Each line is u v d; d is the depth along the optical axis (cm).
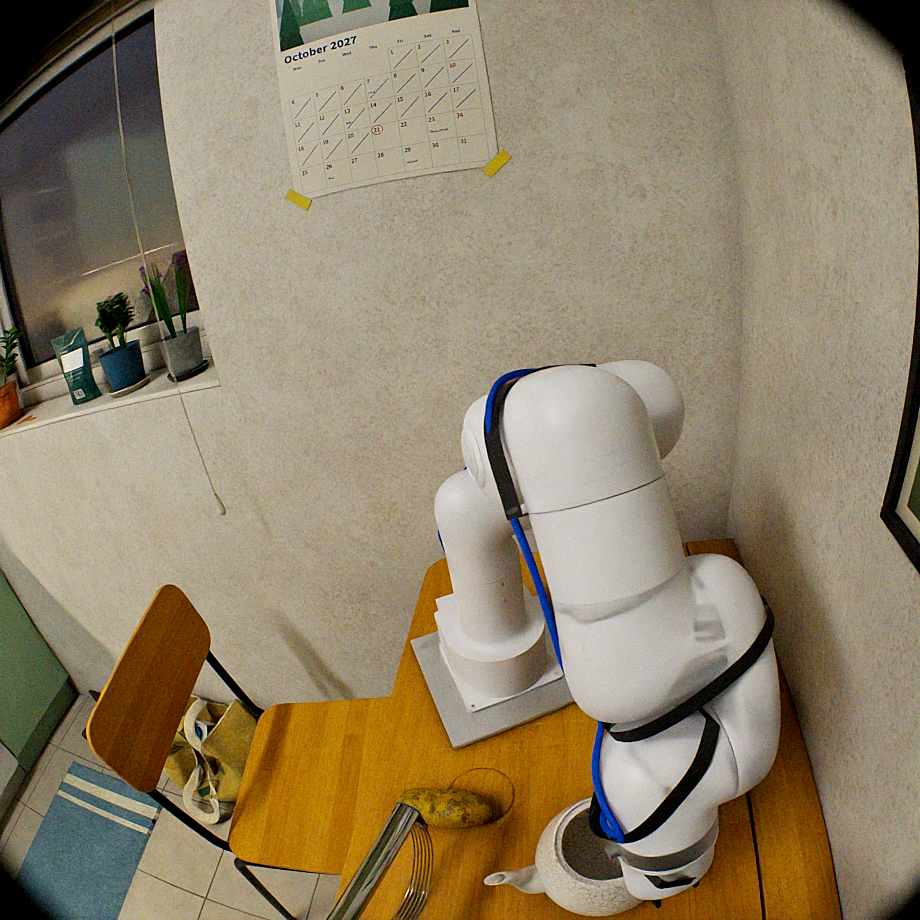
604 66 54.8
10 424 104.2
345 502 95.2
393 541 98.3
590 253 69.1
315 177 67.1
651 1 48.0
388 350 80.1
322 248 72.8
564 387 26.2
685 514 88.1
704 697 26.0
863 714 37.0
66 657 148.8
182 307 88.4
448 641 63.5
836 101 29.8
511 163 64.0
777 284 55.0
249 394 86.5
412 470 90.2
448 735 60.0
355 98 60.5
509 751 57.7
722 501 85.9
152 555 110.6
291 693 129.0
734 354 73.1
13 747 117.6
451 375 81.0
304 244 72.7
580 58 54.7
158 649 76.3
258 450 92.0
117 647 135.5
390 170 65.9
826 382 46.2
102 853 103.0
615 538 25.7
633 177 62.7
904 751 28.7
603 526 25.7
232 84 59.5
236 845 72.9
